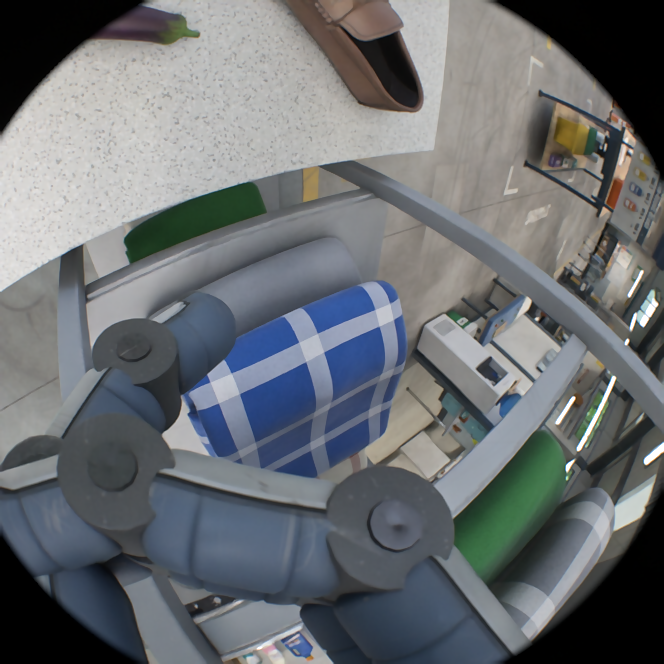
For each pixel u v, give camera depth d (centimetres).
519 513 22.8
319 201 47.2
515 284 36.0
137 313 38.8
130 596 12.3
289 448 45.2
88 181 23.6
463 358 280.2
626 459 454.3
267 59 25.3
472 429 488.1
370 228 54.3
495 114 175.1
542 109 200.1
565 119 184.1
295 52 26.0
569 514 22.6
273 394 35.9
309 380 37.9
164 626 11.4
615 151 151.6
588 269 924.6
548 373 26.7
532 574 18.8
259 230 42.6
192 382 6.9
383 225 55.6
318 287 44.3
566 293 31.6
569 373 26.7
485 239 37.8
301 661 155.0
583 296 642.9
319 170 140.1
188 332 6.8
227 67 23.9
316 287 44.2
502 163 218.0
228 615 14.1
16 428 114.6
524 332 359.3
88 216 25.8
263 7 20.2
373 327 41.7
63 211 23.6
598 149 242.1
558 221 401.0
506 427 23.2
